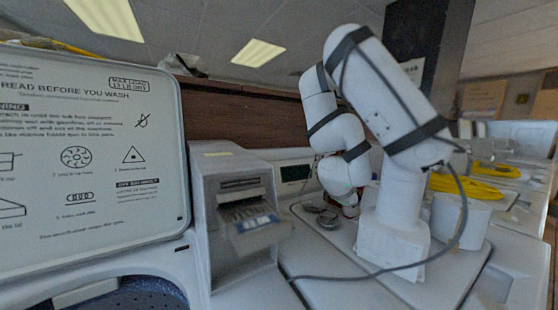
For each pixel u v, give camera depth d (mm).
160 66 585
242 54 2885
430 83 1340
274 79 4467
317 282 309
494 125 2295
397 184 343
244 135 648
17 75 315
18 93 315
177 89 437
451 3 1245
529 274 346
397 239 322
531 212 618
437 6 1275
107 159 374
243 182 294
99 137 369
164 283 393
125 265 363
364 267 347
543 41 2065
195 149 408
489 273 365
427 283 315
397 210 349
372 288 302
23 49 313
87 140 359
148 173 410
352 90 270
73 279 330
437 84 1380
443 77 1414
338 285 305
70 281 328
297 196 664
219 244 293
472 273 342
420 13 1363
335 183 402
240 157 366
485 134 2249
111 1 1683
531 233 489
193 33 2251
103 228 368
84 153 356
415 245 305
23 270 309
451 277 330
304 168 697
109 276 357
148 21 2005
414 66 1420
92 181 361
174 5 1698
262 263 335
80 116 355
